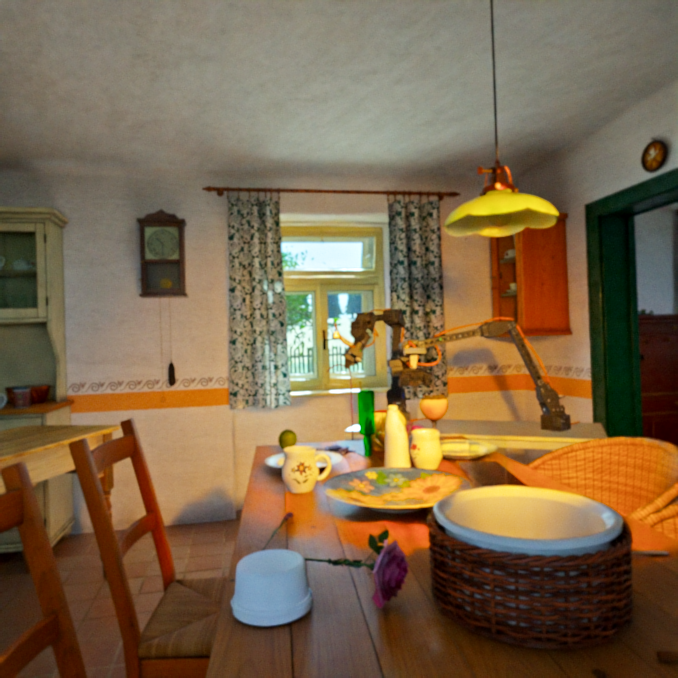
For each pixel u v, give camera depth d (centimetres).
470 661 65.8
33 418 298.8
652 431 398.1
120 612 128.6
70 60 225.0
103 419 349.9
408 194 381.2
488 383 400.6
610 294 317.0
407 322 373.7
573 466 190.6
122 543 139.8
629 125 292.9
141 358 354.9
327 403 398.0
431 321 385.7
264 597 75.7
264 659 67.6
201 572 279.8
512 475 147.1
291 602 76.6
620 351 317.7
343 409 400.2
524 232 344.5
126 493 351.9
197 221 362.9
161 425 356.6
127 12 194.3
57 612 102.4
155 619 142.0
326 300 399.7
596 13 204.2
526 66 242.5
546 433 233.3
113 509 350.3
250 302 365.0
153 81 245.0
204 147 327.6
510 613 71.4
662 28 215.8
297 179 375.9
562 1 196.2
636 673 62.4
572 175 342.2
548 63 240.4
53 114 275.5
